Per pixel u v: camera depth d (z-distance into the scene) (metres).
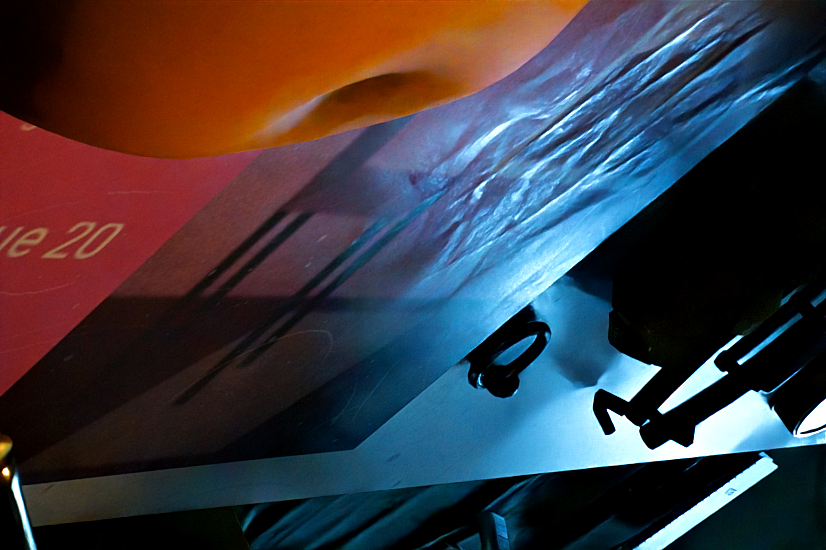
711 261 0.487
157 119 0.154
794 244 0.503
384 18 0.148
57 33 0.147
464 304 0.434
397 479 0.554
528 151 0.380
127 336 0.346
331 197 0.345
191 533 0.892
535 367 0.538
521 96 0.355
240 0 0.143
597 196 0.423
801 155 0.512
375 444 0.513
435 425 0.530
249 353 0.386
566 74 0.359
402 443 0.526
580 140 0.390
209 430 0.410
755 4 0.381
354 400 0.447
